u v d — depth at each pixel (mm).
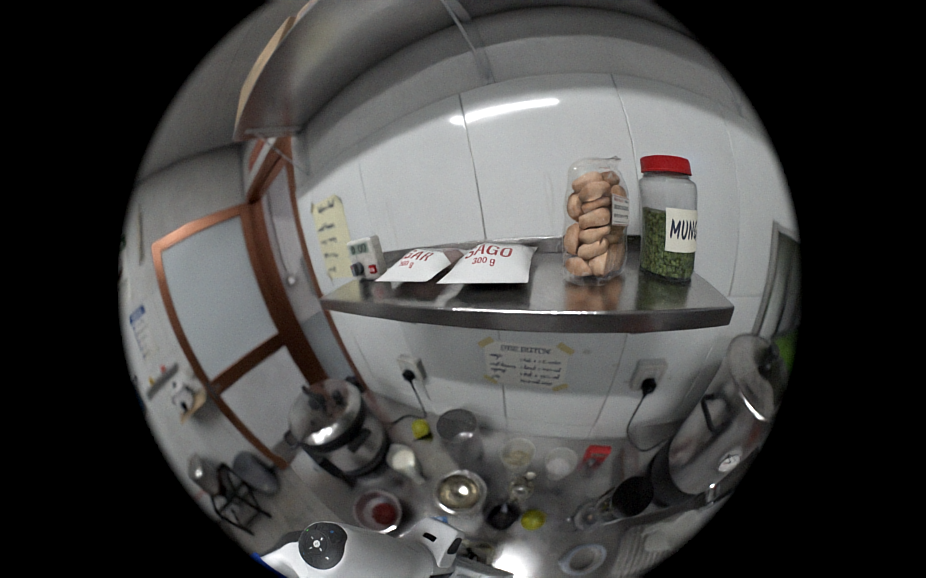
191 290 561
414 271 305
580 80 209
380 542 85
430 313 243
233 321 886
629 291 180
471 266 258
